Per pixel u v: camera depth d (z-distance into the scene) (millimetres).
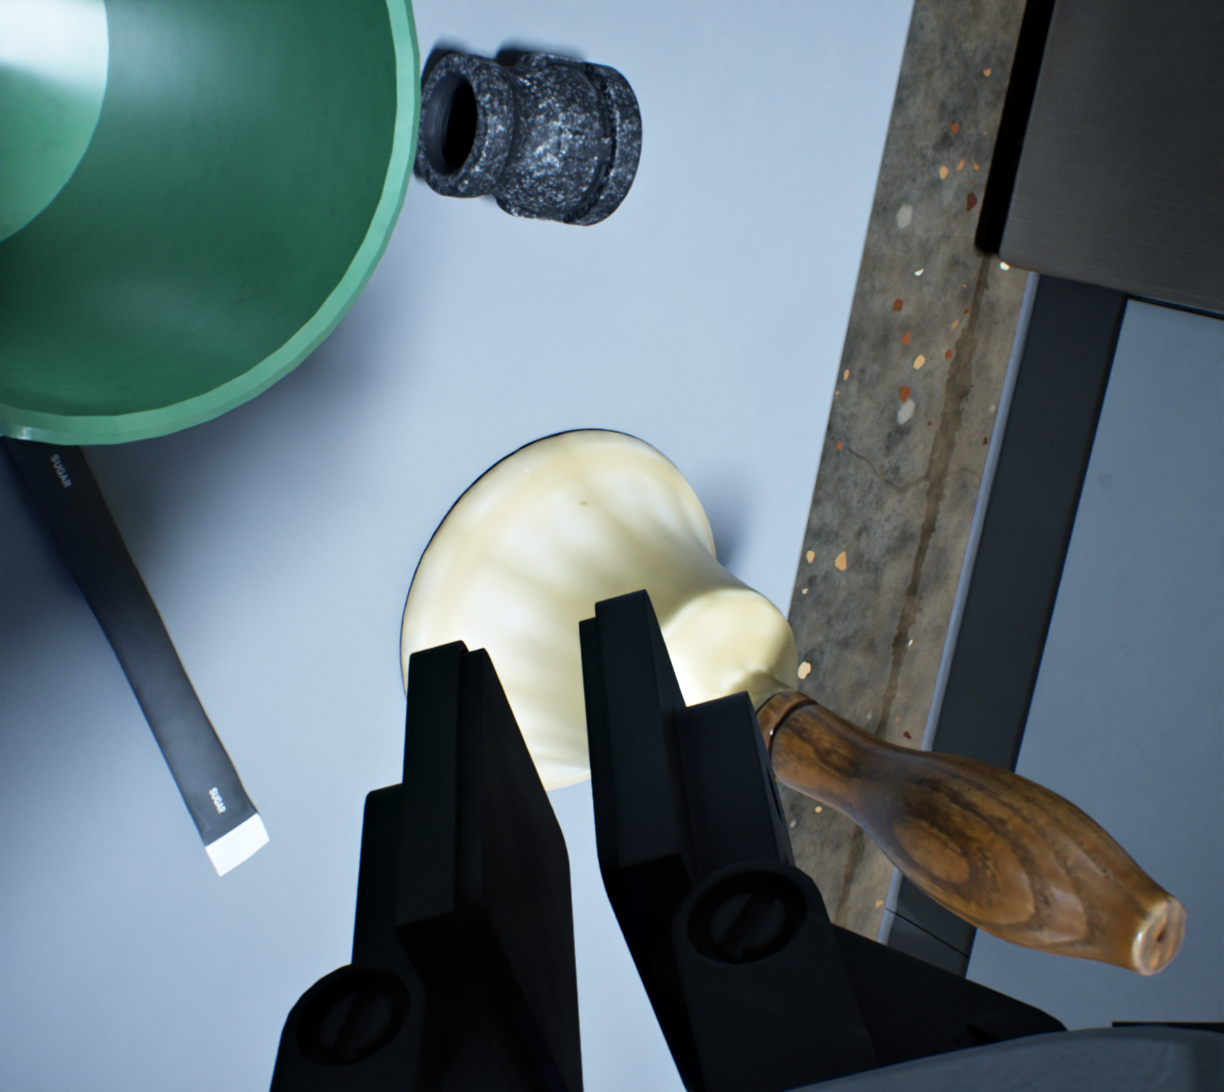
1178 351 1406
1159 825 1422
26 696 320
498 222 353
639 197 373
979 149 1508
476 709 167
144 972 352
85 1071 350
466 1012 145
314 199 241
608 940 431
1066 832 282
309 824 366
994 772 298
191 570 333
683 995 140
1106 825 1460
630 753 153
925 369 1545
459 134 333
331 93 240
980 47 1474
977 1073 103
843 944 140
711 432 404
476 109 333
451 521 363
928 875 295
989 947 1554
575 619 352
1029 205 1466
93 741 330
